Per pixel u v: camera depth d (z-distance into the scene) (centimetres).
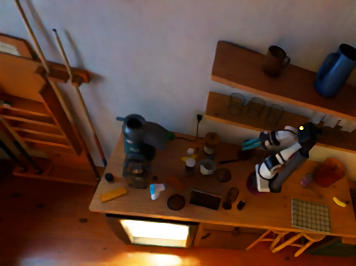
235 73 95.4
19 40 101.5
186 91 128.2
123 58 111.0
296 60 112.7
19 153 177.3
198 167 142.0
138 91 127.9
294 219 153.5
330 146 139.9
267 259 228.0
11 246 167.6
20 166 172.6
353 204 191.0
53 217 184.7
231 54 100.8
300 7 92.8
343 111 109.3
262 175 140.0
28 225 176.8
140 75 119.1
